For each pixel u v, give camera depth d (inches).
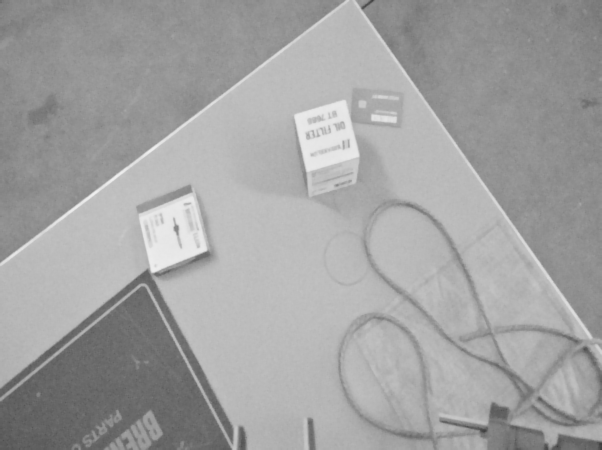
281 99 37.22
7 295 35.32
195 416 32.82
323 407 32.60
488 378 32.35
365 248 34.35
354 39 37.89
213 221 35.59
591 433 31.40
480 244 34.16
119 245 35.61
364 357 33.10
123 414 33.10
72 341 34.28
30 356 34.35
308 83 37.36
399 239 34.58
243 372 33.34
